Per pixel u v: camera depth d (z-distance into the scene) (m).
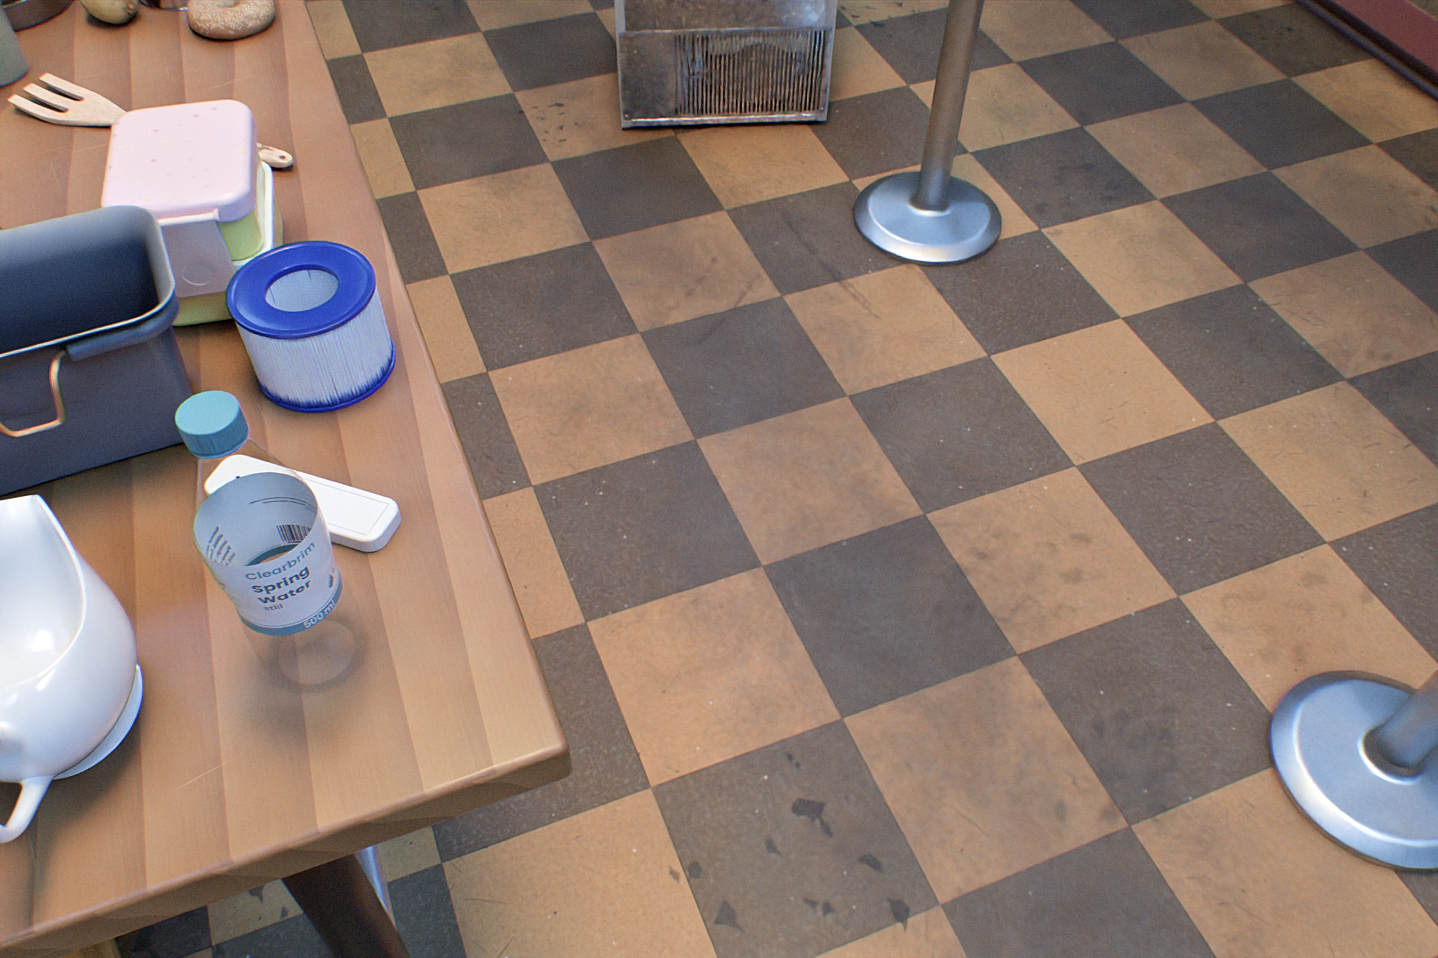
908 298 2.411
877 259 2.490
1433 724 1.597
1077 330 2.358
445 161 2.686
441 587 0.793
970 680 1.834
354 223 1.043
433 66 2.943
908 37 3.076
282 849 0.677
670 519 2.028
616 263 2.465
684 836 1.662
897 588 1.944
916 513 2.047
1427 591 1.961
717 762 1.736
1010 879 1.631
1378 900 1.622
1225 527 2.040
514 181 2.642
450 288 2.404
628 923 1.582
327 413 0.894
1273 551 2.008
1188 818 1.694
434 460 0.866
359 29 3.050
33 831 0.678
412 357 0.935
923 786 1.718
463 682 0.747
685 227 2.547
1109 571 1.975
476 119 2.797
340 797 0.695
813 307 2.388
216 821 0.684
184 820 0.684
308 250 0.895
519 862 1.633
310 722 0.726
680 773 1.723
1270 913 1.607
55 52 1.215
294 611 0.676
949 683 1.830
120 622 0.695
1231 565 1.988
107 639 0.674
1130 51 3.051
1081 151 2.758
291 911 1.583
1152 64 3.012
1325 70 3.009
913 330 2.349
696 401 2.211
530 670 0.753
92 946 1.263
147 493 0.841
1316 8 3.182
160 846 0.674
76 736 0.651
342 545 0.814
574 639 1.868
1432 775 1.701
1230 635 1.897
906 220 2.518
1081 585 1.955
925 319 2.371
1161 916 1.602
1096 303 2.412
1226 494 2.088
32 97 1.161
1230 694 1.827
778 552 1.987
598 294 2.401
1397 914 1.610
